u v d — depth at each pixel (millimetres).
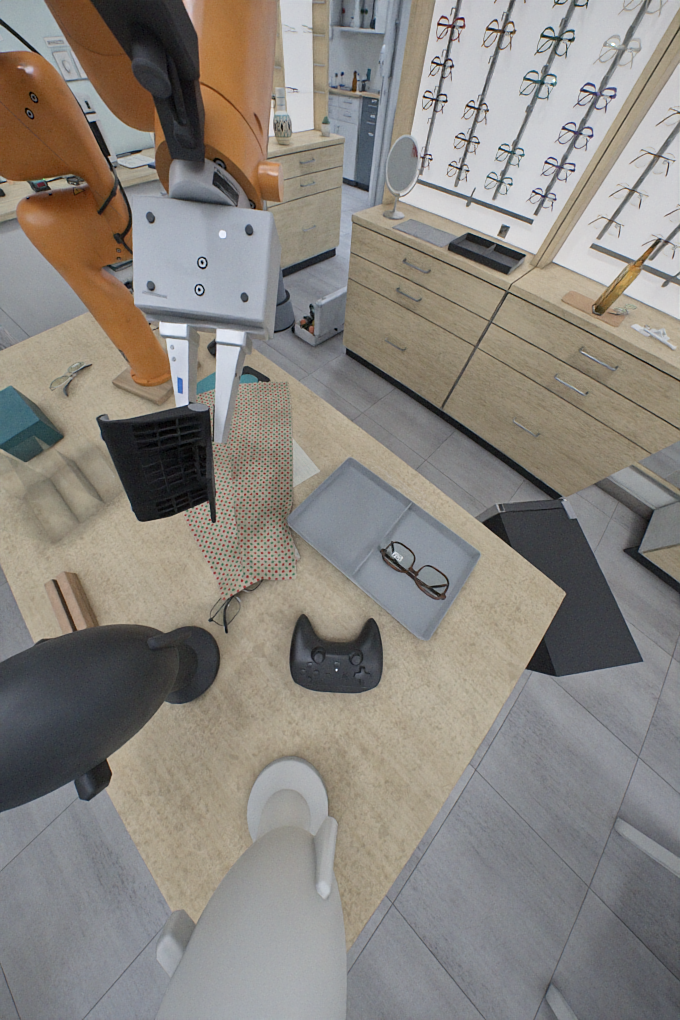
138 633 224
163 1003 133
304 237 2371
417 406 1846
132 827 308
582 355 997
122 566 447
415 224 1218
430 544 477
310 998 118
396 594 439
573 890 863
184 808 318
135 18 93
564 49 755
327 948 138
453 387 1541
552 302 960
